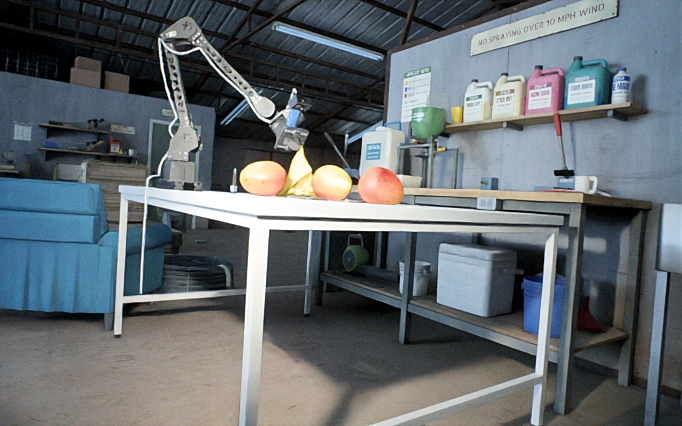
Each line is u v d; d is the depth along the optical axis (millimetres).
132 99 8067
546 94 2422
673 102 2066
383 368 2170
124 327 2511
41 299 2344
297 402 1749
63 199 2325
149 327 2544
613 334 2085
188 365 2039
